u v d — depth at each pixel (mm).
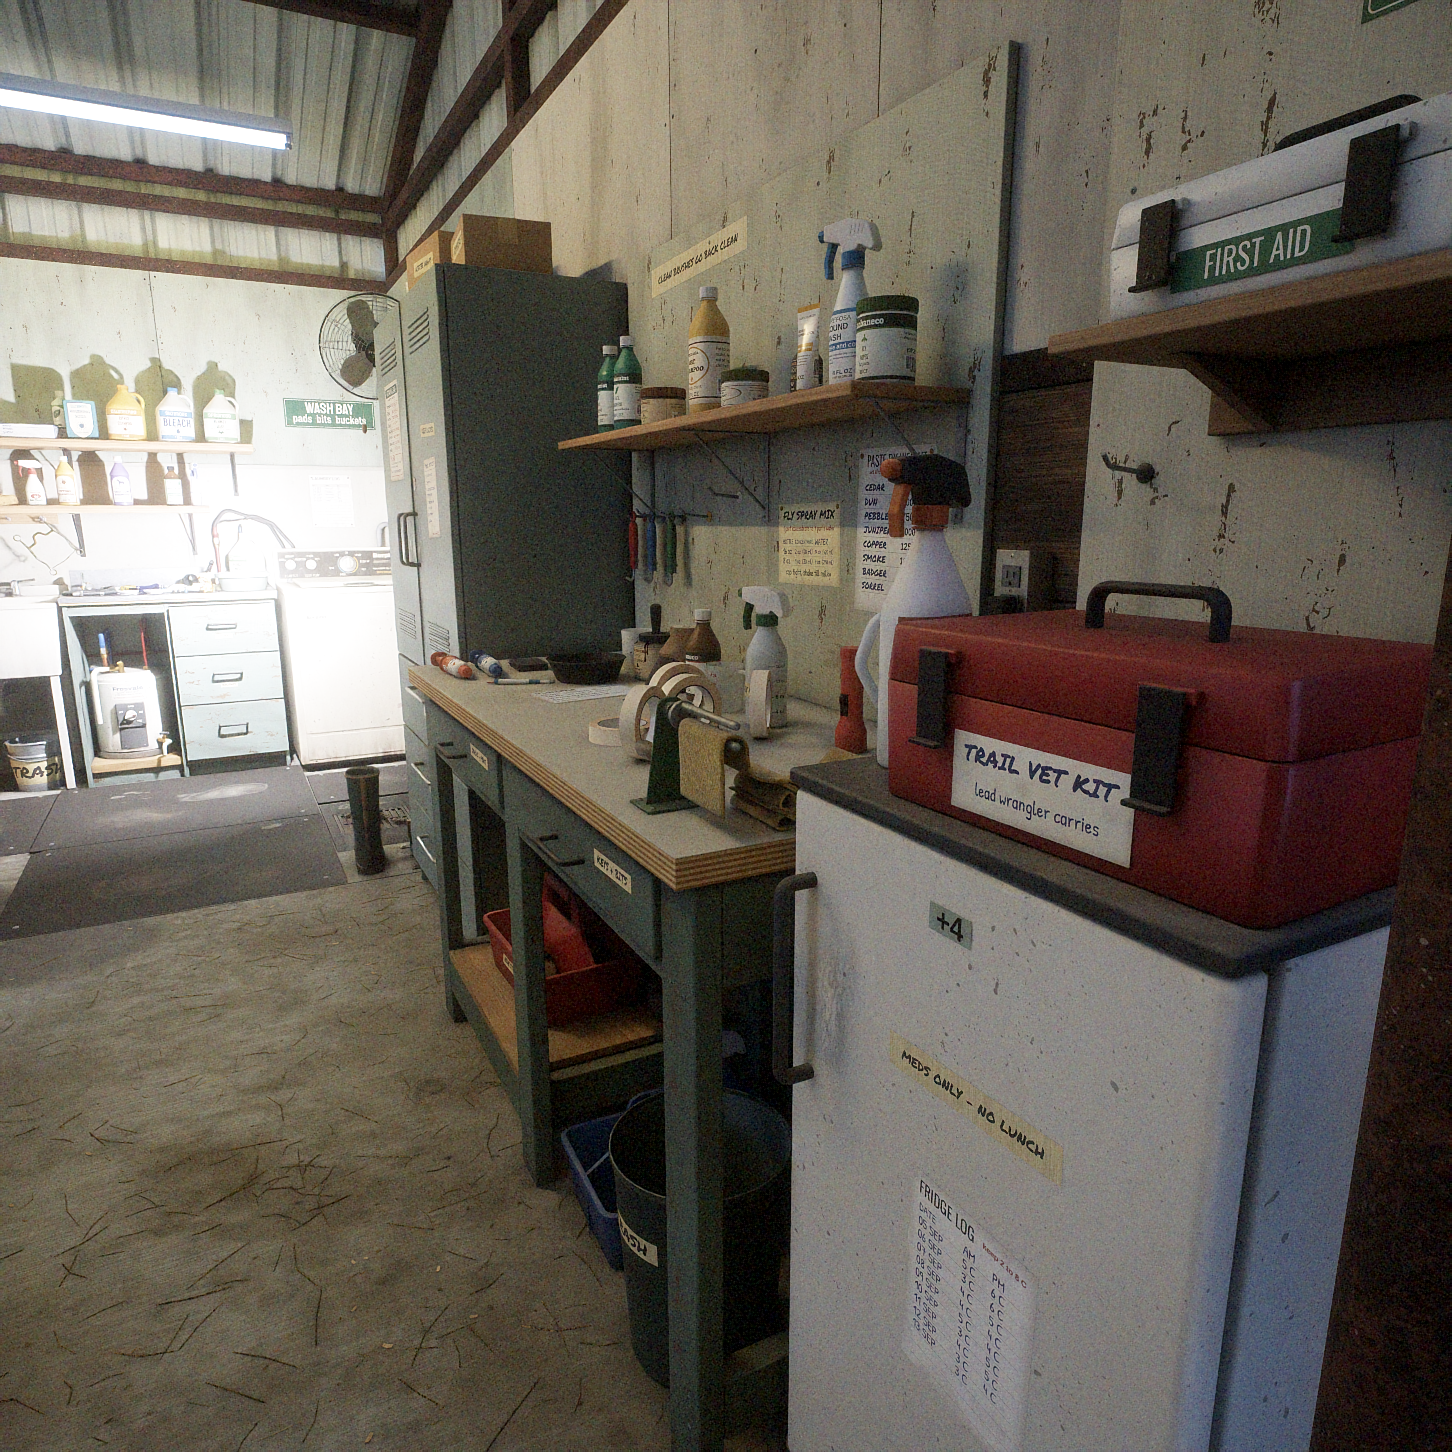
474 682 2101
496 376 2338
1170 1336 623
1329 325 784
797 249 1738
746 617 1655
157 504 4946
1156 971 604
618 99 2385
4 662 4316
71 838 3838
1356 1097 650
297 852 3667
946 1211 819
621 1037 1995
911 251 1471
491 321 2309
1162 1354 631
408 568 2905
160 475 4928
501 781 1753
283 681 5380
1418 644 683
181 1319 1543
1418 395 869
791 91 1738
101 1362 1465
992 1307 778
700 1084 1112
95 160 4571
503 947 2192
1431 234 641
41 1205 1801
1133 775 625
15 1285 1613
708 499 2141
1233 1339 640
